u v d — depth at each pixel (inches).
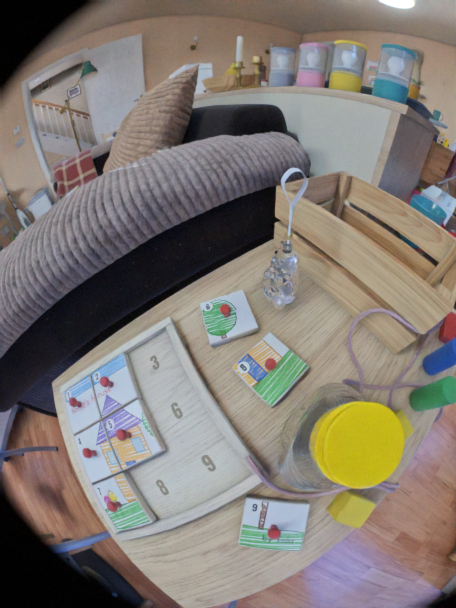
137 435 5.57
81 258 6.26
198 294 11.08
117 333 8.95
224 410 7.49
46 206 43.40
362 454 2.34
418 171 18.77
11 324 3.50
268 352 8.85
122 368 7.23
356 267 8.86
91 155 29.34
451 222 20.74
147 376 7.67
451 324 10.06
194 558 2.61
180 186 8.65
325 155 14.91
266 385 7.92
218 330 9.32
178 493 4.68
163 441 6.02
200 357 8.86
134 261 8.86
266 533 3.89
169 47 38.10
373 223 13.50
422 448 19.56
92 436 4.82
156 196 8.05
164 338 8.99
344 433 2.56
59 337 6.52
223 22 38.42
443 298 6.02
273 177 12.03
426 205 13.87
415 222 10.77
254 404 7.78
